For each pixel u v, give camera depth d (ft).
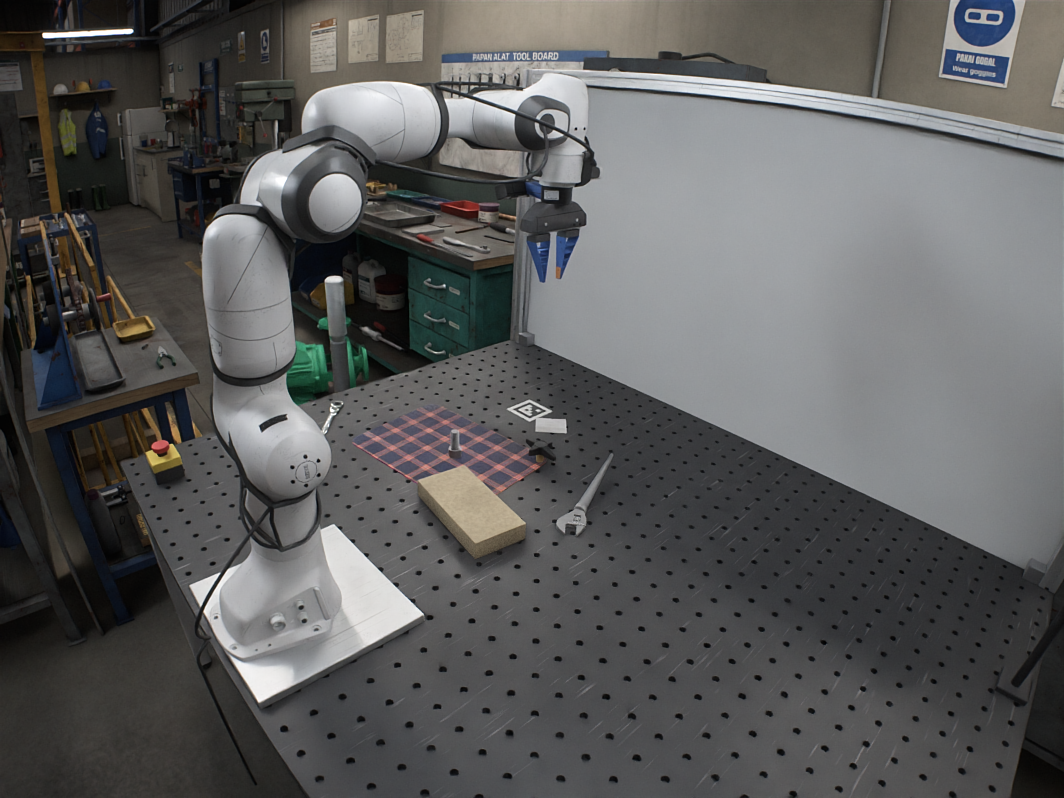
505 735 2.650
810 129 4.063
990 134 3.099
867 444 4.418
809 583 3.632
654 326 5.611
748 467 4.825
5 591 4.897
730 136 4.533
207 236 2.220
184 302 14.544
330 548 3.639
